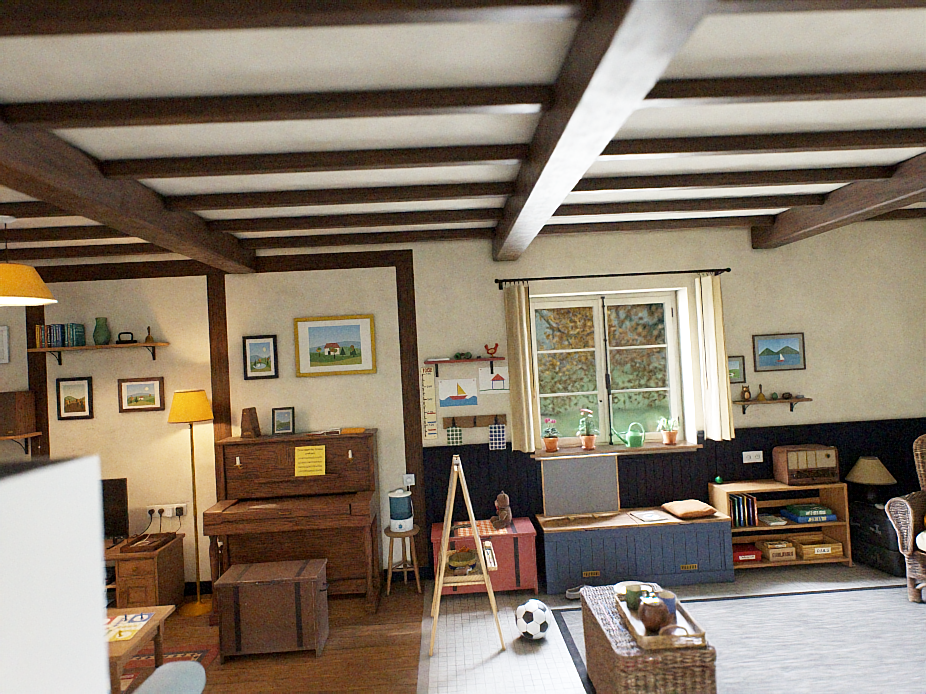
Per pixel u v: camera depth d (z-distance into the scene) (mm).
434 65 1835
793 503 4607
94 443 4457
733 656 3180
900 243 4729
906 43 1855
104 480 4169
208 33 1593
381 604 4105
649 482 4591
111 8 1390
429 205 3544
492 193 3125
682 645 2465
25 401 4316
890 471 4670
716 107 2284
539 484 4557
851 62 1965
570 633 3533
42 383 4449
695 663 2440
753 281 4677
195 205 3064
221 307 4512
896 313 4717
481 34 1671
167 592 4108
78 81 1816
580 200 3618
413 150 2546
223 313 4512
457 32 1653
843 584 4030
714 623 3562
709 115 2362
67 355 4462
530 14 1463
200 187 2951
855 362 4696
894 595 3809
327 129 2297
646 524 4148
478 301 4590
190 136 2294
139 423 4472
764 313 4675
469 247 4596
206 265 4514
